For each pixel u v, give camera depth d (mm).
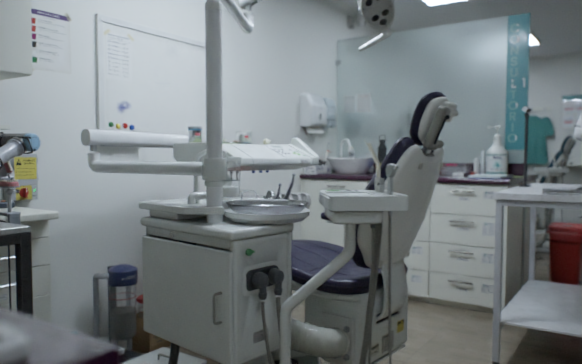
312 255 2274
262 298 1707
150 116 2921
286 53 4049
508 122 3904
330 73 4637
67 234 2527
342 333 1913
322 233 4183
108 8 2683
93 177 2639
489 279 3454
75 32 2530
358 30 5072
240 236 1674
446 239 3609
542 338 3006
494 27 3934
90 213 2630
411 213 1936
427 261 3693
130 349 2754
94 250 2656
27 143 1712
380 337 2026
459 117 4110
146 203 1975
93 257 2653
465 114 4083
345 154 4706
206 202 1857
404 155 1827
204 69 3273
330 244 2488
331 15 4620
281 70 4000
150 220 1962
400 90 4382
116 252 2770
